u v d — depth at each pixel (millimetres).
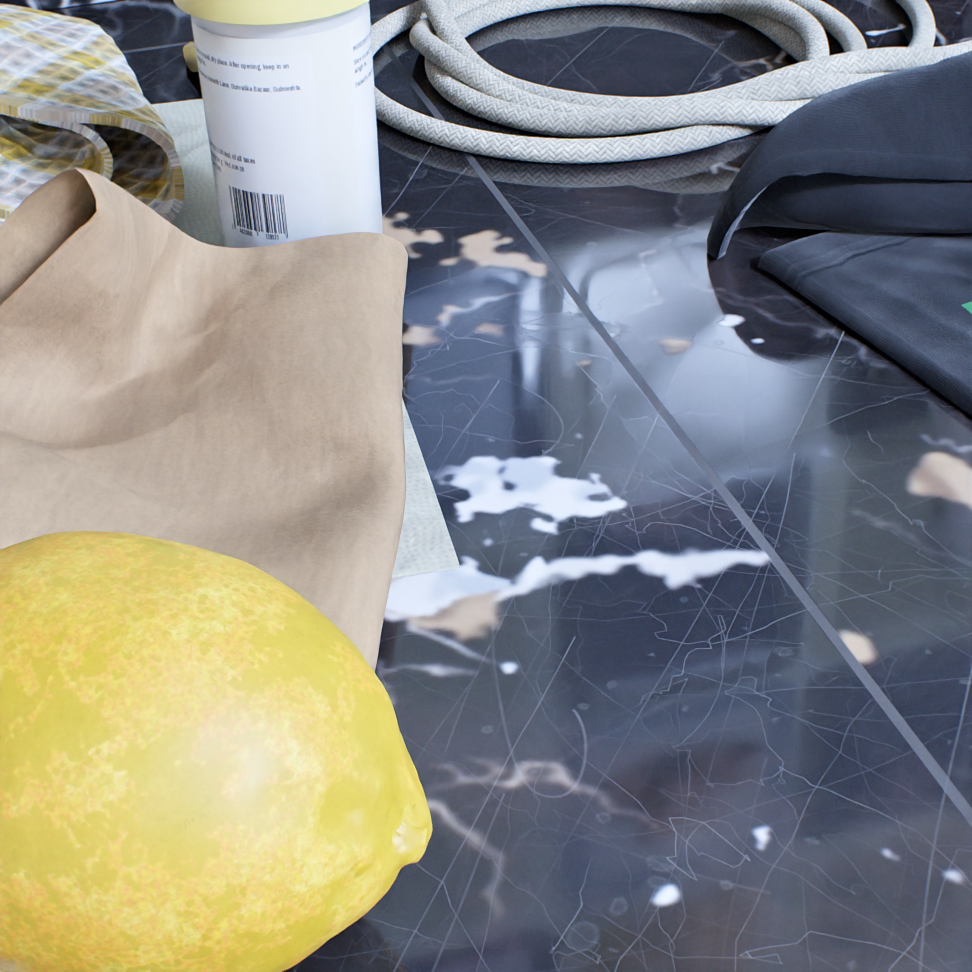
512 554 397
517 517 408
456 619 378
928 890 311
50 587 273
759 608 377
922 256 492
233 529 399
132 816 255
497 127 593
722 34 655
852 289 480
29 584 275
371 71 490
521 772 339
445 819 330
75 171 425
